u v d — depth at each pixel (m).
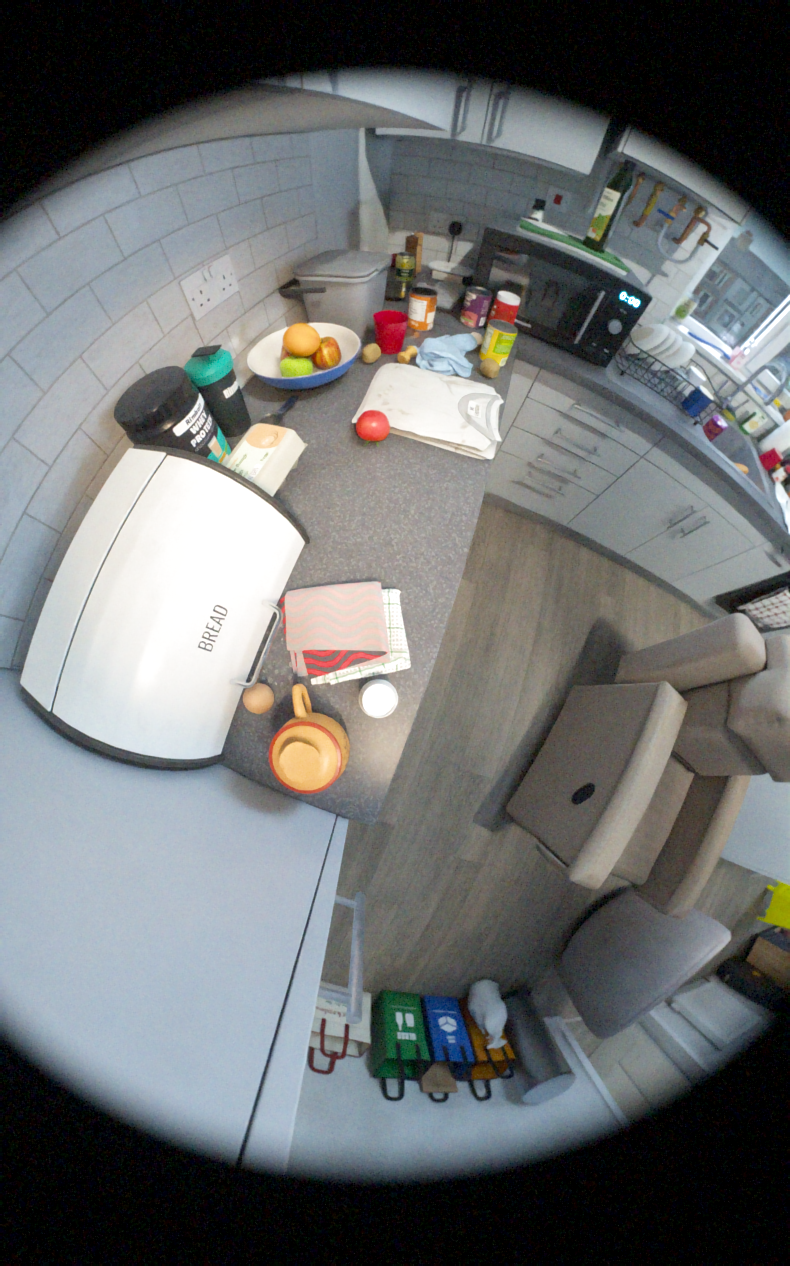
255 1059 0.054
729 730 0.556
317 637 0.418
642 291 0.349
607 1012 0.497
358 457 0.510
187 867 0.177
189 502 0.304
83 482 0.317
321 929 0.170
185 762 0.323
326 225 0.416
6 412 0.158
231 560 0.343
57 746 0.215
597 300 0.421
